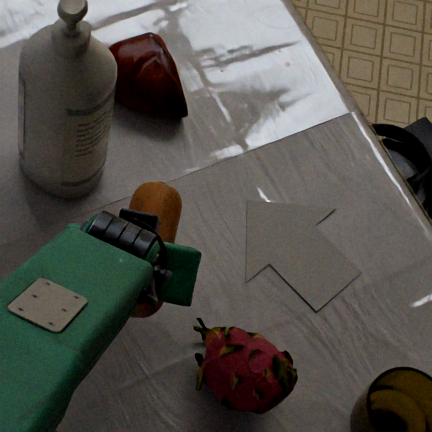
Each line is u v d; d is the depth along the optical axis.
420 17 2.350
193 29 1.348
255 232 1.241
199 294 1.202
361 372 1.191
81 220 1.217
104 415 1.131
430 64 2.302
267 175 1.276
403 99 2.255
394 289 1.238
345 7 2.333
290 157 1.291
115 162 1.256
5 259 1.187
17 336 0.627
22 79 1.078
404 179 1.789
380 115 2.231
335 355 1.195
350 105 1.332
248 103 1.314
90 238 0.812
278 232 1.245
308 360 1.188
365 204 1.279
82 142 1.122
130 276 0.777
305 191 1.275
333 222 1.263
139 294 0.805
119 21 1.338
